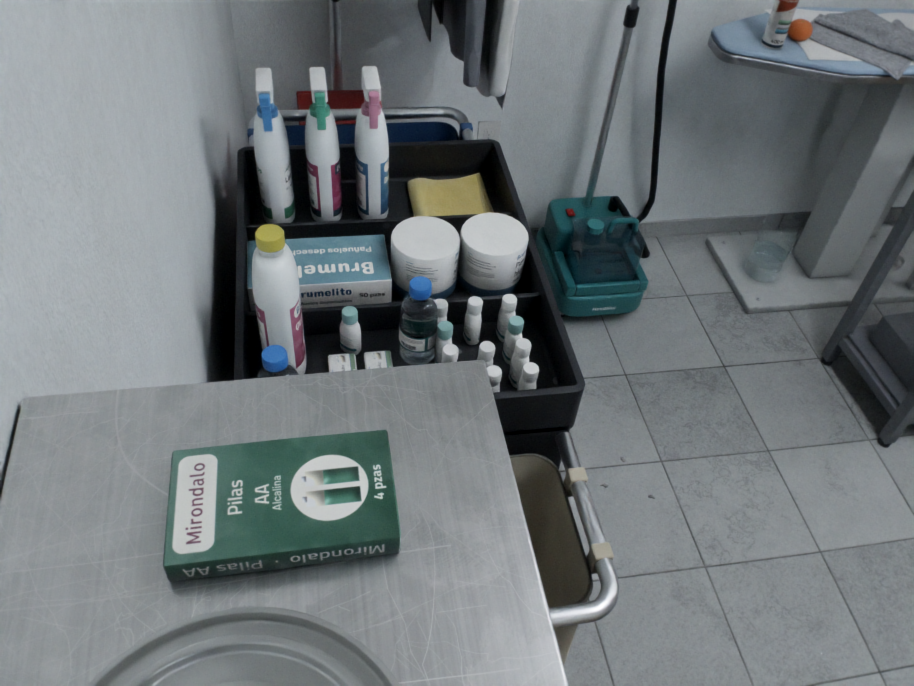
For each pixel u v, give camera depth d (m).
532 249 1.360
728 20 2.482
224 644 0.245
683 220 3.031
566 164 2.765
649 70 2.561
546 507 1.267
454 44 1.970
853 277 2.933
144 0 0.924
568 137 2.688
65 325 0.546
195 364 1.093
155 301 0.857
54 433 0.433
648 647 1.975
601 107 2.627
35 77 0.519
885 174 2.607
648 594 2.069
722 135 2.792
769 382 2.596
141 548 0.392
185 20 1.266
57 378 0.521
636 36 2.469
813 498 2.305
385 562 0.395
